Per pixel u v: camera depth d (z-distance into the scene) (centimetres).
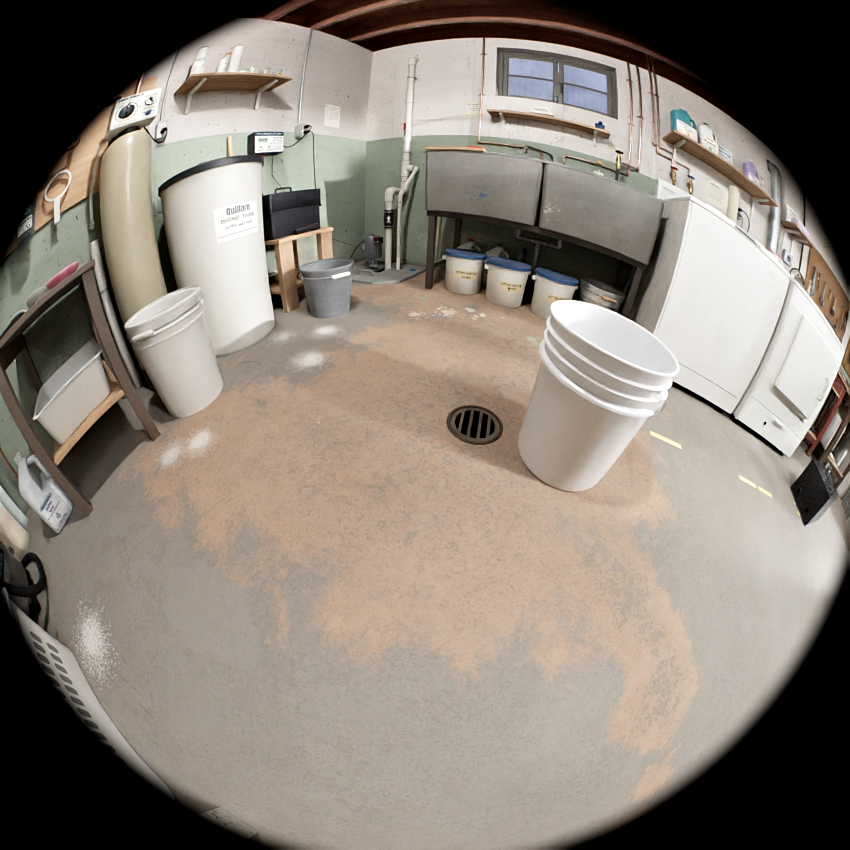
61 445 34.4
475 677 35.5
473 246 168.5
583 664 34.8
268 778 14.4
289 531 54.1
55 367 43.4
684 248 66.0
